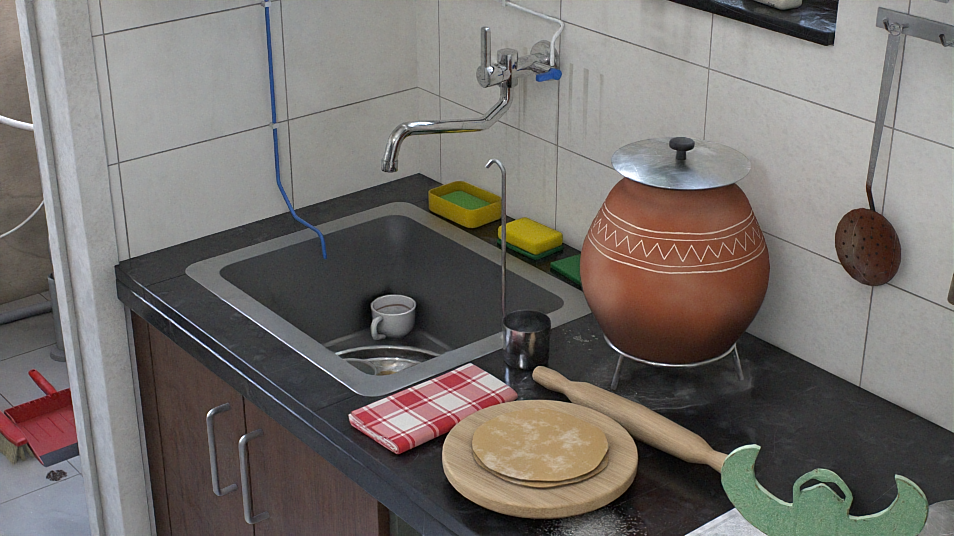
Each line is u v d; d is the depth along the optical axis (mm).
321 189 2463
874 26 1737
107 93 2150
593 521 1646
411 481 1718
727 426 1826
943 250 1748
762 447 1783
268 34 2281
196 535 2351
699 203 1784
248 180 2362
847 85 1793
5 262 3936
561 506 1614
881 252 1792
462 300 2349
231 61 2266
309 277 2357
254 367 1963
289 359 1982
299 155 2409
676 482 1715
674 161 1821
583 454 1690
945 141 1704
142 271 2230
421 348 2412
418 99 2528
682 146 1806
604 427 1757
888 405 1872
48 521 3070
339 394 1898
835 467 1743
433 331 2437
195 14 2198
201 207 2322
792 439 1799
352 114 2450
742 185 1978
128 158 2209
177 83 2219
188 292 2165
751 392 1901
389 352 2372
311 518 1998
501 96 2196
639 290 1792
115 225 2235
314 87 2382
